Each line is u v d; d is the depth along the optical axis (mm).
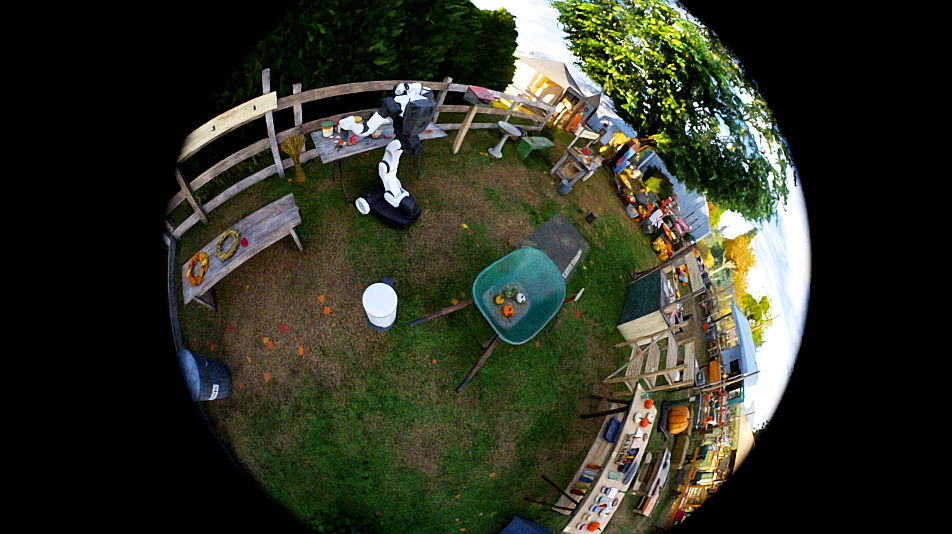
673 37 1379
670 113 3743
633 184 10926
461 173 3090
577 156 3909
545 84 8116
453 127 3596
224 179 1138
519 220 3147
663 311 2367
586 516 672
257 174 1353
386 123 1861
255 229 1013
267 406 773
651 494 1005
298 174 1702
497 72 3506
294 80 1185
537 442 1618
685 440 2137
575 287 2992
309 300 1413
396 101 1119
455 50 2661
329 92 1401
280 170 1580
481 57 3181
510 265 1951
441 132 2193
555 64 5851
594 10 2346
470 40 2630
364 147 1563
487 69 3435
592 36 3727
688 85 2408
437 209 2553
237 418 493
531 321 1765
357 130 1115
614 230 4861
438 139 3364
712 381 2027
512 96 3733
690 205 11948
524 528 810
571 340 2473
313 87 1472
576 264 3287
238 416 510
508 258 1842
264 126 1535
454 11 1690
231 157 865
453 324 1945
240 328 909
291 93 1251
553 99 8873
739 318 4810
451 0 1339
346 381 1276
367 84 1682
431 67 2686
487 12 2366
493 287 1885
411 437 1265
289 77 1087
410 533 642
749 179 2273
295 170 1638
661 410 2644
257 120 1080
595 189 5758
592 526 589
